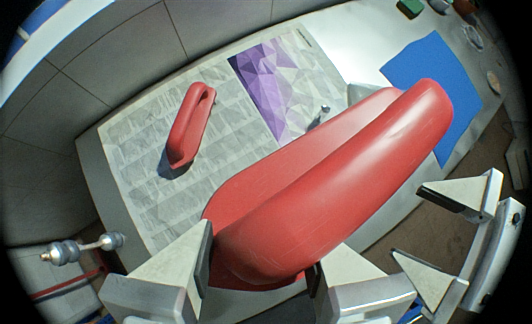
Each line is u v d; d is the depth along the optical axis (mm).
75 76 313
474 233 1267
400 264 99
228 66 492
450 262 1231
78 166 578
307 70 496
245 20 457
